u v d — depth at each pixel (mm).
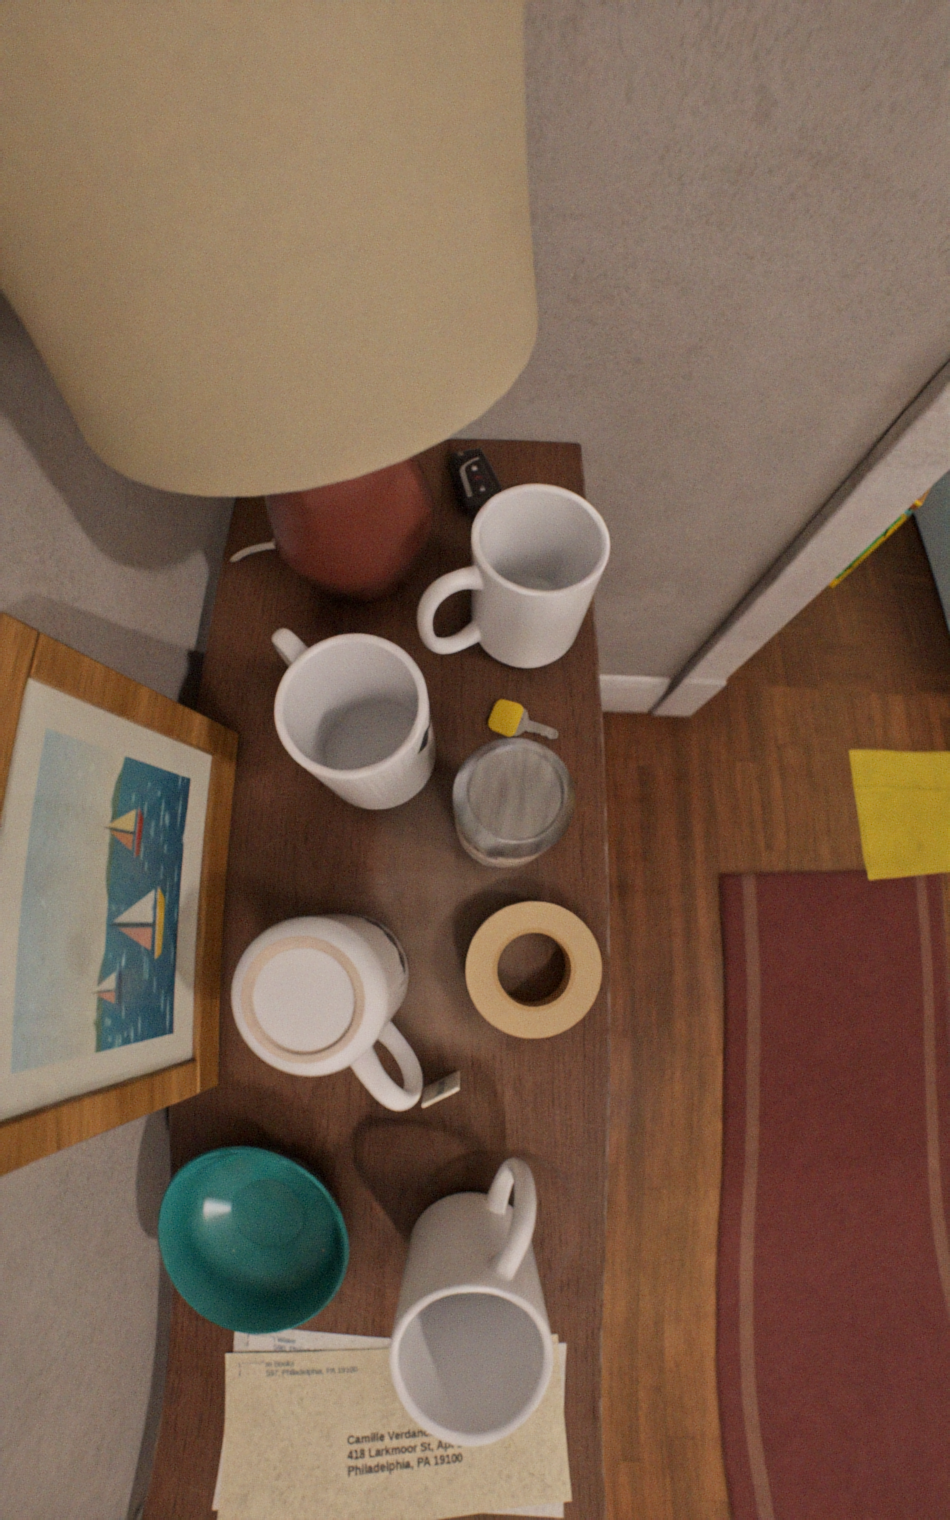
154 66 104
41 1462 256
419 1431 314
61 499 276
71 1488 277
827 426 461
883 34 239
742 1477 901
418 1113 369
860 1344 951
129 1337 315
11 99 110
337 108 115
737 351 396
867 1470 911
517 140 159
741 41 236
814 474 528
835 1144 1044
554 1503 308
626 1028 1109
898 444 442
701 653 965
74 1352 270
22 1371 240
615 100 249
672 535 661
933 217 293
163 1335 352
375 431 208
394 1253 345
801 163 271
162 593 404
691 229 305
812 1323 959
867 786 1222
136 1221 335
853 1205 1013
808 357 391
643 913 1161
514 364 231
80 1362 274
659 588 785
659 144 264
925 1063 1078
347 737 418
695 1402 930
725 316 366
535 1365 243
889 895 1164
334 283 150
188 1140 360
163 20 101
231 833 410
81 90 107
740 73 243
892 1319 961
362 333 170
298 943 280
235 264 136
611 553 707
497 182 157
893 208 289
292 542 375
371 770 301
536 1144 365
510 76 143
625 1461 908
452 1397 244
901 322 350
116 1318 303
